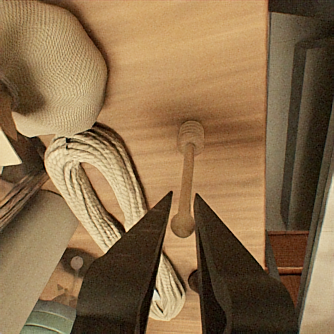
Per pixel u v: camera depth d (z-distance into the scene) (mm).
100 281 78
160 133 211
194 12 159
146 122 207
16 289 193
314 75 650
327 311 553
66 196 233
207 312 108
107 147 202
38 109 142
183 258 303
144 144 220
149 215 119
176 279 309
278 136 864
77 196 236
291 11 473
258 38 162
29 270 208
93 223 254
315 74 649
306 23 672
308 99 686
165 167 230
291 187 856
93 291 76
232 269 92
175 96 191
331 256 456
